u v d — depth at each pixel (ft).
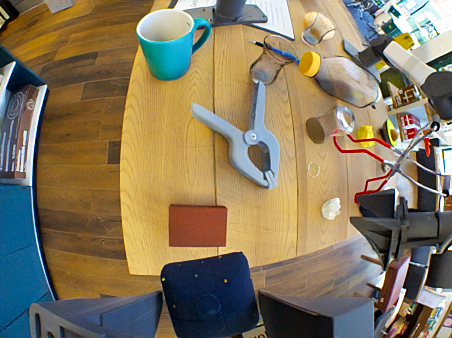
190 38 0.600
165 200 0.784
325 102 1.070
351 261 4.190
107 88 3.119
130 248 0.717
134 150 0.771
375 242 0.617
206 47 0.908
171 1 0.881
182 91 0.850
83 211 2.783
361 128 1.098
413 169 5.896
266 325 0.233
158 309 0.251
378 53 1.036
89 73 3.019
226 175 0.860
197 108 0.740
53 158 2.680
